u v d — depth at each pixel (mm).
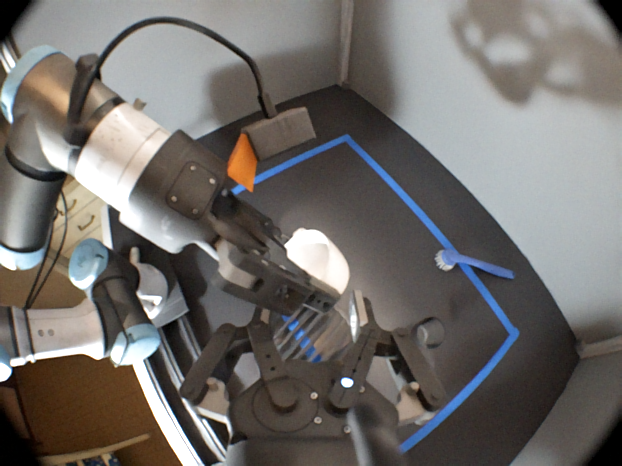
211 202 140
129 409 972
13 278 589
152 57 461
